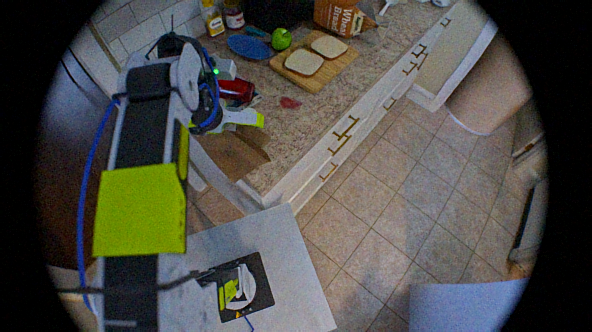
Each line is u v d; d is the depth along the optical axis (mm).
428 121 1808
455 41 1337
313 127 643
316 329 539
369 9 759
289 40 734
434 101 1756
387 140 1721
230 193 1089
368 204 1508
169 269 166
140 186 179
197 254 609
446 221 1463
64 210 1448
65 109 1846
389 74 894
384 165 1631
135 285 157
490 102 1491
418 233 1430
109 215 170
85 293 143
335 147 1014
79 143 1685
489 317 662
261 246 622
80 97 1902
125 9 550
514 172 1623
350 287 1298
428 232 1433
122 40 607
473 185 1576
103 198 175
